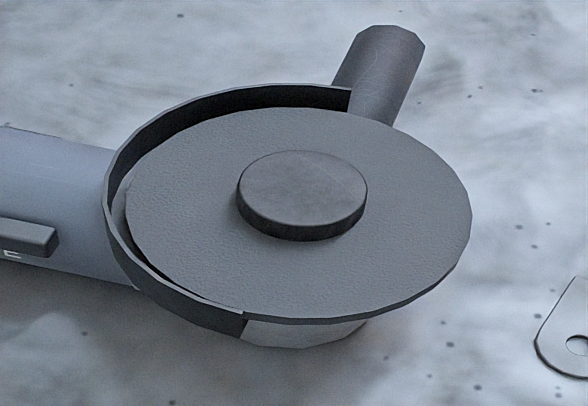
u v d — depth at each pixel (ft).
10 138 1.333
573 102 1.655
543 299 1.439
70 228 1.280
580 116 1.638
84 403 1.322
